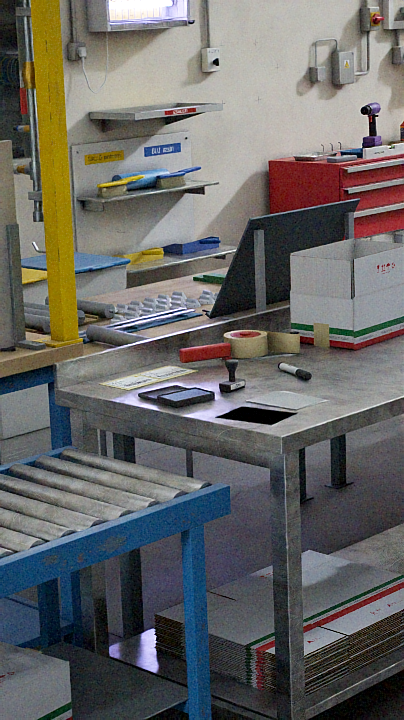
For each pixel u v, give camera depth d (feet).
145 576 16.109
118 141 24.066
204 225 25.679
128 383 12.227
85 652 11.775
